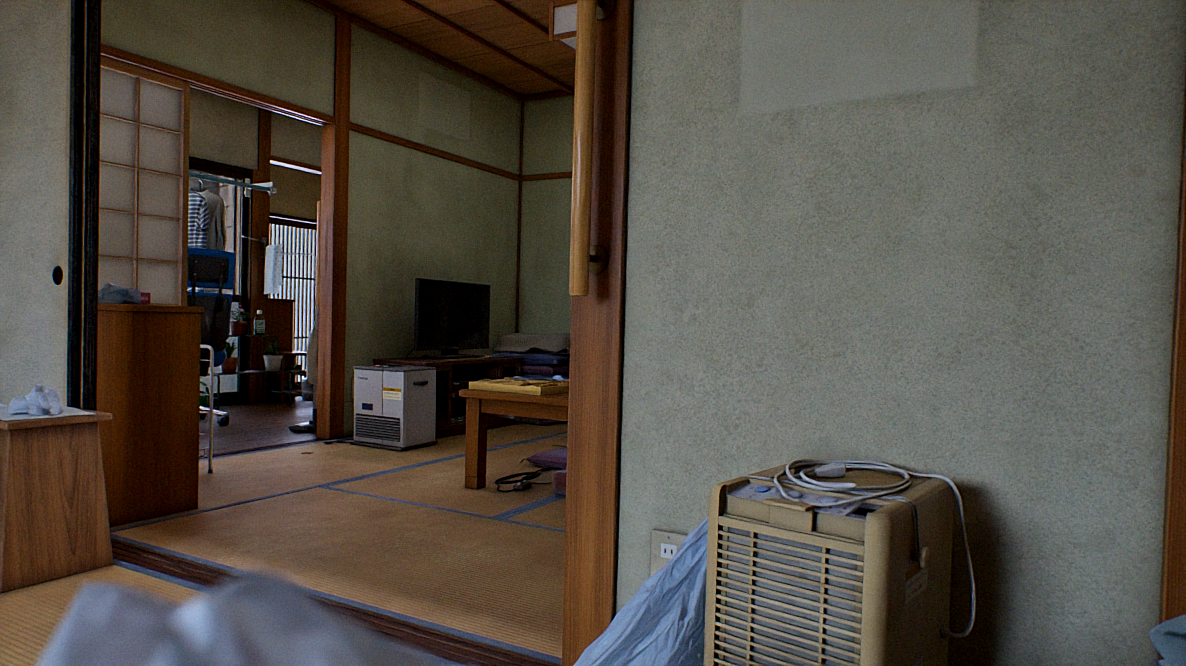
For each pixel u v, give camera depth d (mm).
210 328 4964
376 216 4992
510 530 2800
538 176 6292
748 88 1396
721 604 1070
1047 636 1176
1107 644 1139
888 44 1280
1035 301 1180
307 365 5053
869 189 1296
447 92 5555
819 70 1335
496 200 6118
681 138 1461
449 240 5635
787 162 1363
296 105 4400
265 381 6602
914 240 1263
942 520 1117
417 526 2818
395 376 4394
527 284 6369
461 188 5733
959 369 1232
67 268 2507
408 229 5256
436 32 4987
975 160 1218
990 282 1210
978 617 1222
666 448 1481
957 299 1233
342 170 4709
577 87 1455
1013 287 1194
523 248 6385
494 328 6157
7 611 1932
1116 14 1127
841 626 971
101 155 3529
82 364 2526
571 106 6149
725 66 1417
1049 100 1169
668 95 1473
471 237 5858
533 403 3260
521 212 6392
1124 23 1122
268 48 4239
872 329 1296
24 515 2105
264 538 2616
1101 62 1136
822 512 987
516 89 6176
